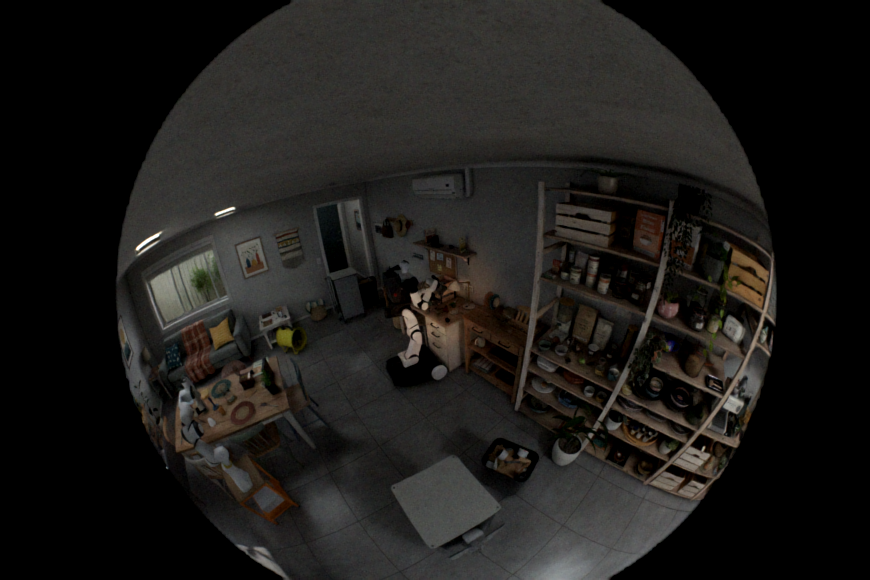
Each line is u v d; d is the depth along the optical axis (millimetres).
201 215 1435
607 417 1582
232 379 1891
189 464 1176
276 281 3914
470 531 807
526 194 2085
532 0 69
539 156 1452
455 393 2757
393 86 264
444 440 2185
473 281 3073
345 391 2810
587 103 298
